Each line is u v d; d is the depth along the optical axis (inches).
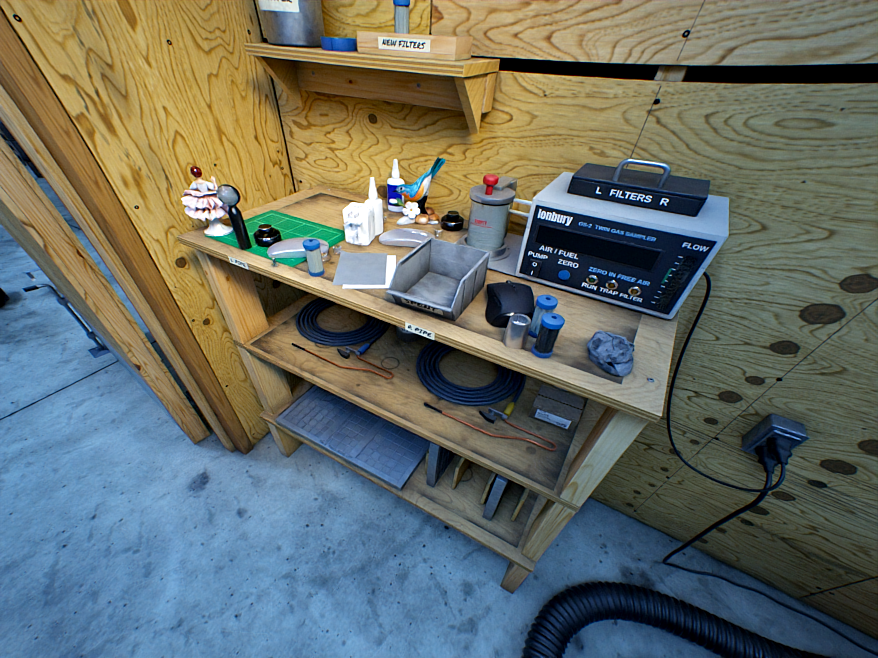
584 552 46.41
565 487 26.37
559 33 24.08
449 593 42.63
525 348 21.13
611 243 22.05
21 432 57.62
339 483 52.39
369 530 47.63
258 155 38.30
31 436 57.10
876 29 19.01
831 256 24.18
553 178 29.21
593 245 22.64
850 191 22.22
